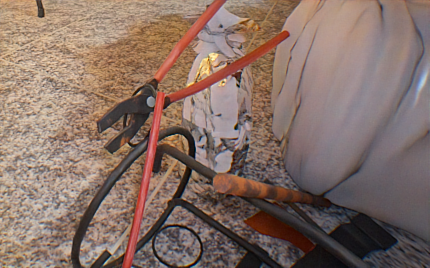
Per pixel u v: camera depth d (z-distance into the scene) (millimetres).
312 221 409
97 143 572
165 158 541
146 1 1312
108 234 414
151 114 648
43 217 436
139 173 511
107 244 400
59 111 652
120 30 1033
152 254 386
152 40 968
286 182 485
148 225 426
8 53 878
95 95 704
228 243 395
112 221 432
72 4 1262
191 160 294
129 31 1027
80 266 311
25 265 369
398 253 397
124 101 344
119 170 299
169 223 428
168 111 658
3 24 1065
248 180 215
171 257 381
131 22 1098
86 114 645
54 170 515
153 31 1031
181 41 396
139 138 585
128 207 453
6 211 442
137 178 502
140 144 314
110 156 544
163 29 1047
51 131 598
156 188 485
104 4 1268
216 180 195
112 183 294
